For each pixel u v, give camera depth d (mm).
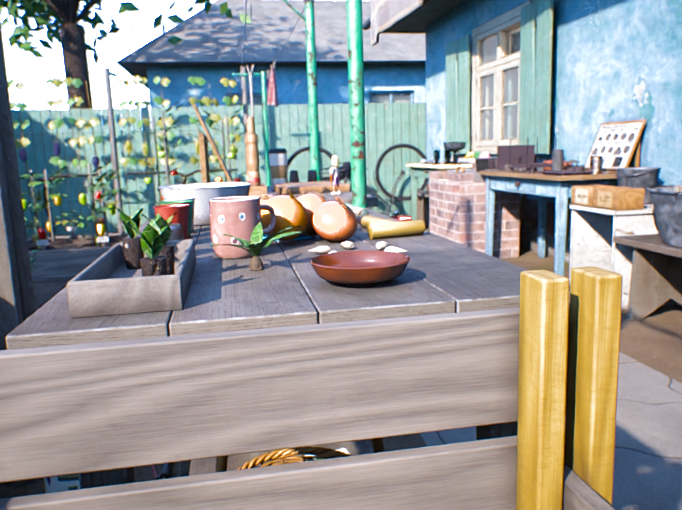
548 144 4684
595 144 4119
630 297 3138
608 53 4067
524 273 629
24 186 7074
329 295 726
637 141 3715
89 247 4987
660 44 3580
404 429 643
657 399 2165
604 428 630
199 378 593
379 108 7691
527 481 649
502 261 905
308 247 1098
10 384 561
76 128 7077
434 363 637
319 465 638
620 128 3909
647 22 3677
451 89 6587
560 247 3779
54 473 582
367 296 715
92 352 570
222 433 607
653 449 1815
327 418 625
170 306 676
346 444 1492
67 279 3769
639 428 1951
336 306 674
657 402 2140
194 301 718
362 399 629
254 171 1899
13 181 1670
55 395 570
